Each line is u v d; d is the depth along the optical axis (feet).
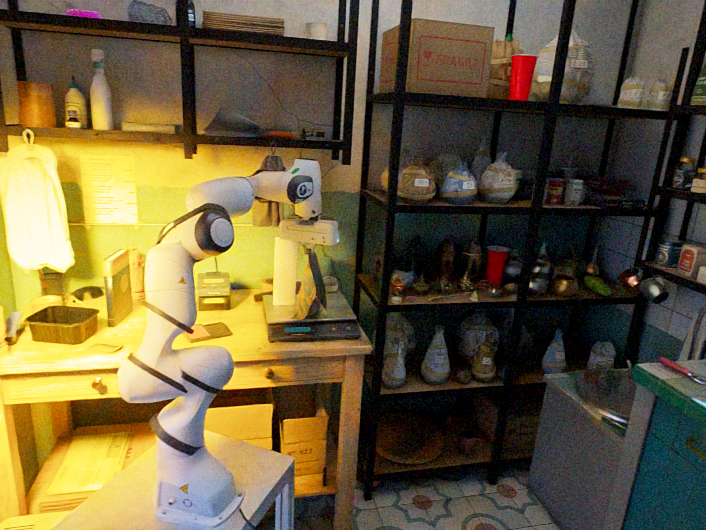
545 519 6.749
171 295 3.623
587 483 6.095
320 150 6.695
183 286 3.678
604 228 7.977
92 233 6.340
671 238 6.428
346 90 5.860
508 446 7.433
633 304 7.415
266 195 5.017
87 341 5.180
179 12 5.230
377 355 6.270
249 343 5.351
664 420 4.904
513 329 6.686
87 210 6.244
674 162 6.459
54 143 5.956
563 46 5.671
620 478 5.439
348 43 5.705
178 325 3.624
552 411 6.751
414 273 6.801
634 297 6.958
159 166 6.295
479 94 5.791
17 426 6.373
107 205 6.280
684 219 6.547
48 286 6.252
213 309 6.138
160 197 6.403
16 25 5.306
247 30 5.477
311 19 6.210
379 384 6.399
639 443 5.180
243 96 6.285
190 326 3.737
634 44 7.292
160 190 6.379
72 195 6.162
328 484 6.137
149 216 6.438
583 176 7.483
